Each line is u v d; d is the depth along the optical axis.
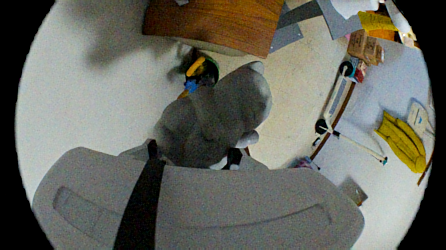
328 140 1.555
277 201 0.054
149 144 0.096
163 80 0.550
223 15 0.238
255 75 0.118
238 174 0.071
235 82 0.114
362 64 0.825
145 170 0.053
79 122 0.133
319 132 1.410
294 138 1.618
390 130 0.522
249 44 0.280
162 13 0.219
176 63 0.661
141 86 0.365
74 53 0.077
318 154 1.701
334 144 1.424
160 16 0.223
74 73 0.095
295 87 1.246
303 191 0.061
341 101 1.330
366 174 0.784
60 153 0.082
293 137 1.608
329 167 1.415
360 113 1.030
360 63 0.848
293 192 0.060
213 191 0.055
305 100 1.328
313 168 1.729
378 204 0.454
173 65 0.623
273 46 1.017
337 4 0.215
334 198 0.051
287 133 1.567
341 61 1.038
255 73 0.119
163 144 0.083
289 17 0.623
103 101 0.199
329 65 1.086
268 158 1.788
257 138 0.167
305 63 1.101
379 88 0.701
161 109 0.627
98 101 0.182
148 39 0.300
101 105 0.195
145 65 0.347
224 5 0.223
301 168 0.087
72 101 0.106
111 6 0.099
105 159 0.051
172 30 0.249
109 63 0.182
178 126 0.094
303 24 0.875
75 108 0.117
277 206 0.051
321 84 1.217
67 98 0.093
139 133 0.424
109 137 0.243
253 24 0.251
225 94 0.117
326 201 0.052
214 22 0.247
